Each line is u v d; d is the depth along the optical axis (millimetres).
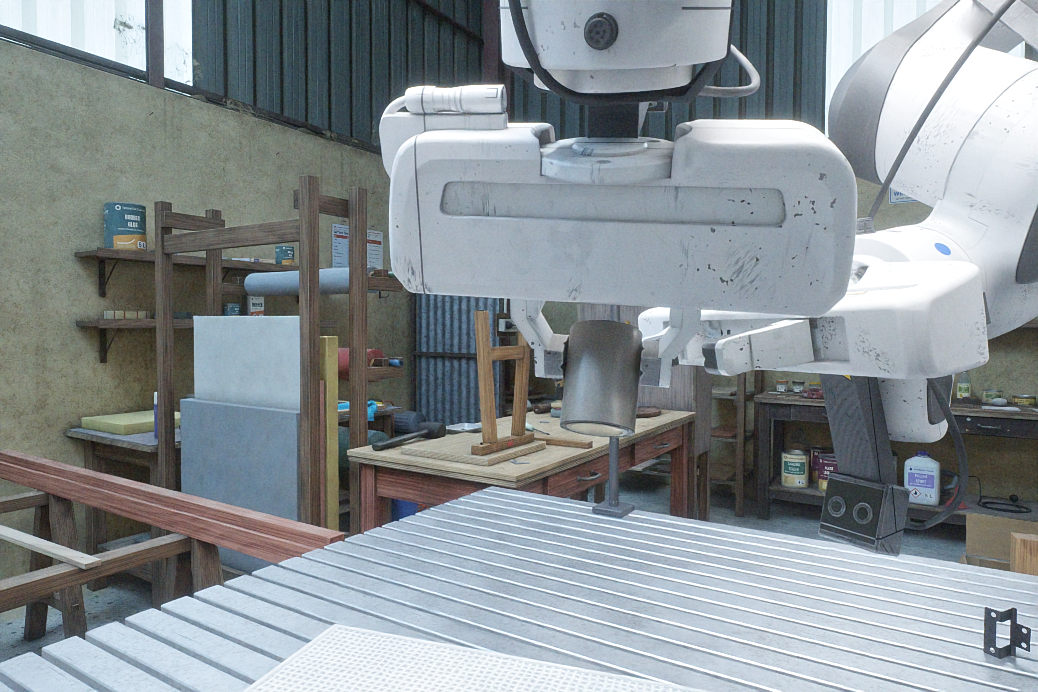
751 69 336
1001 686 642
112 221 3064
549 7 225
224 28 3829
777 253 268
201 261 3370
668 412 3135
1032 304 423
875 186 4344
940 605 825
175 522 1998
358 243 2251
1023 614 803
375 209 4703
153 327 3172
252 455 2316
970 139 383
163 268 2532
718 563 967
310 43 4322
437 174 285
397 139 296
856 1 4487
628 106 283
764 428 4252
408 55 5126
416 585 880
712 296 282
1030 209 367
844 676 657
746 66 340
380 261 4750
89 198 3126
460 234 295
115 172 3221
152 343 3391
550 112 5759
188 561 2039
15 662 676
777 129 261
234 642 736
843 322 317
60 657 687
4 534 1928
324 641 718
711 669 669
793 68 4688
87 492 2290
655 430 2700
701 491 3388
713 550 1022
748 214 266
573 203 280
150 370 3386
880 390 412
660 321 429
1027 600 841
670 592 864
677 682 644
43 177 2964
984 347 307
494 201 287
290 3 4176
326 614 791
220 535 1875
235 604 818
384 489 2138
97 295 3165
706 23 228
